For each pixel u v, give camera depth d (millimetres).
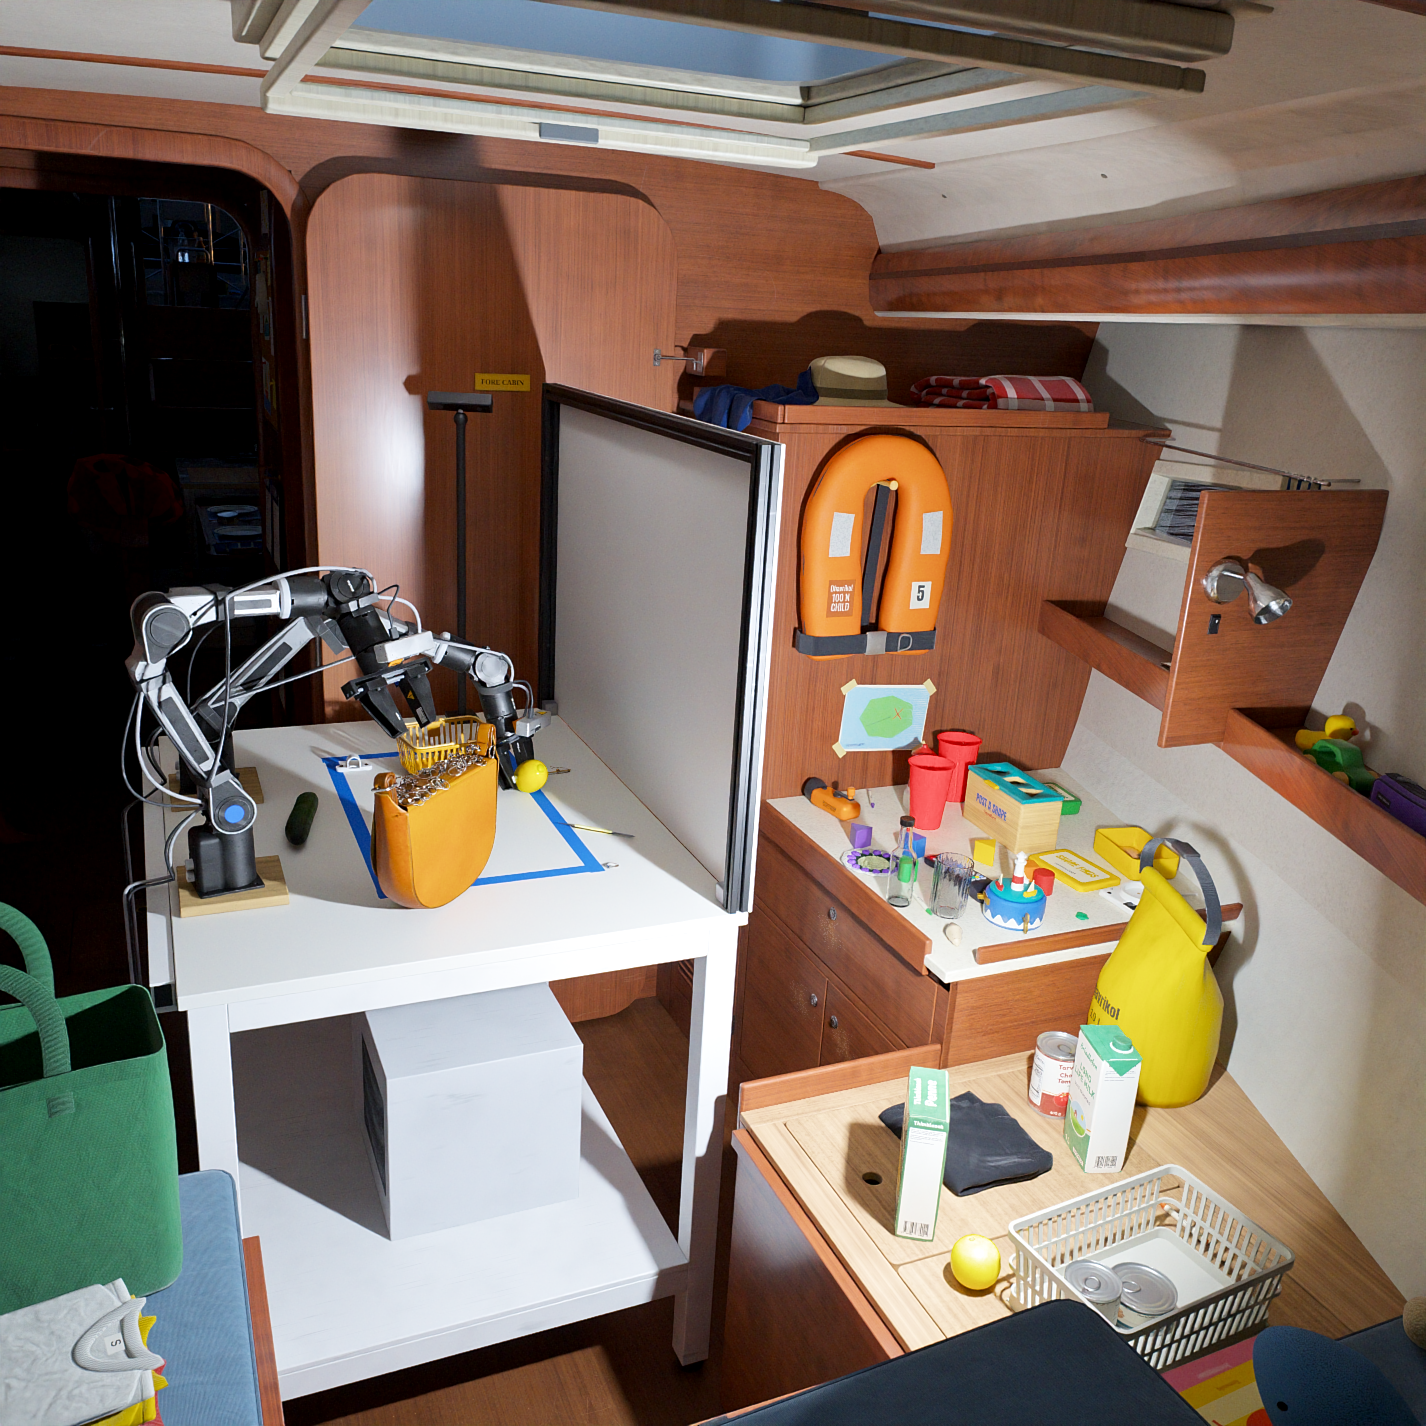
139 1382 1194
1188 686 2049
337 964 1702
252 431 6574
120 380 7471
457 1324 1945
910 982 2157
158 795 2221
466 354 2580
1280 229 1423
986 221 2334
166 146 2324
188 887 1855
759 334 2895
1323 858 2081
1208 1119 2000
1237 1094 2070
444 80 1198
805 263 2887
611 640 2395
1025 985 2110
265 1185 2214
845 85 1248
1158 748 2627
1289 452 2405
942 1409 1014
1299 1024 2026
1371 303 1268
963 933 2164
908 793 2687
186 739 1764
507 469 2684
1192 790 2487
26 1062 1397
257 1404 1286
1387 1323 1475
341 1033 2672
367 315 2484
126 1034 1445
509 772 2285
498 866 2018
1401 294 1213
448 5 1142
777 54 1264
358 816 2174
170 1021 3101
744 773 1836
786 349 2932
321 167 2444
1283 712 2154
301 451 2581
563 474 2591
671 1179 2648
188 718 1757
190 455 7417
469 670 2265
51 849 3972
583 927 1840
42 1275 1320
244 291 10188
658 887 1978
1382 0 750
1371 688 2036
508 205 2524
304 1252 2067
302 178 2437
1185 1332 1491
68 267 8360
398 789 1806
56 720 5091
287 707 3995
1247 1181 1860
